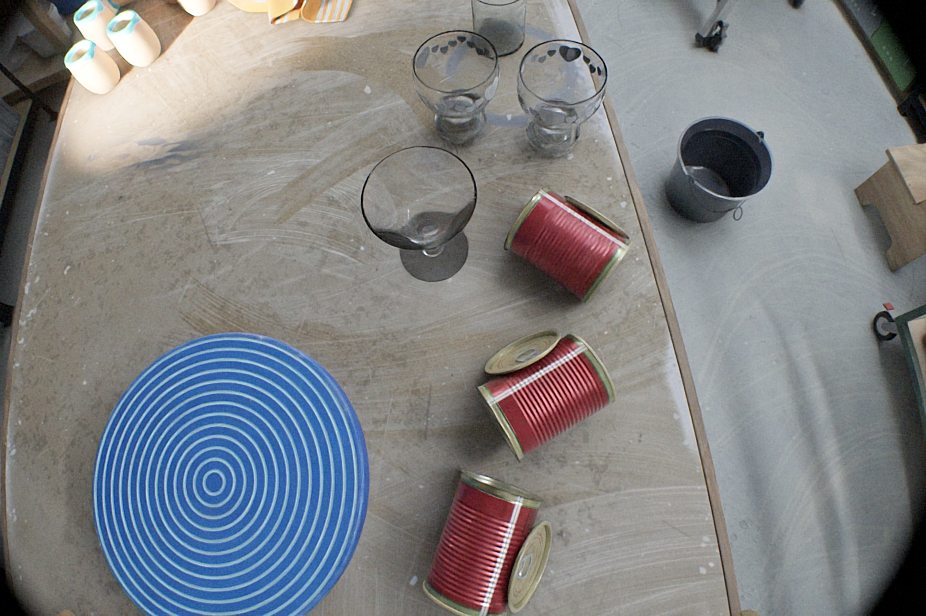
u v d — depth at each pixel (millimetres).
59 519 520
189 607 386
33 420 565
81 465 540
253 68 714
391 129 648
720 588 438
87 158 697
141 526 412
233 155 662
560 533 472
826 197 1509
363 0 739
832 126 1595
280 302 582
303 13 722
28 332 608
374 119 657
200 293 597
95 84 707
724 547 450
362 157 638
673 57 1749
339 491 408
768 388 1339
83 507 523
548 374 442
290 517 404
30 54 1953
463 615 382
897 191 1307
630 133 1655
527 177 604
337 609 467
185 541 405
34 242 657
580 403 437
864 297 1389
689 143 1457
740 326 1405
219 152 667
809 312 1395
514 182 604
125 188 667
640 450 490
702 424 491
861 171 1527
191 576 394
